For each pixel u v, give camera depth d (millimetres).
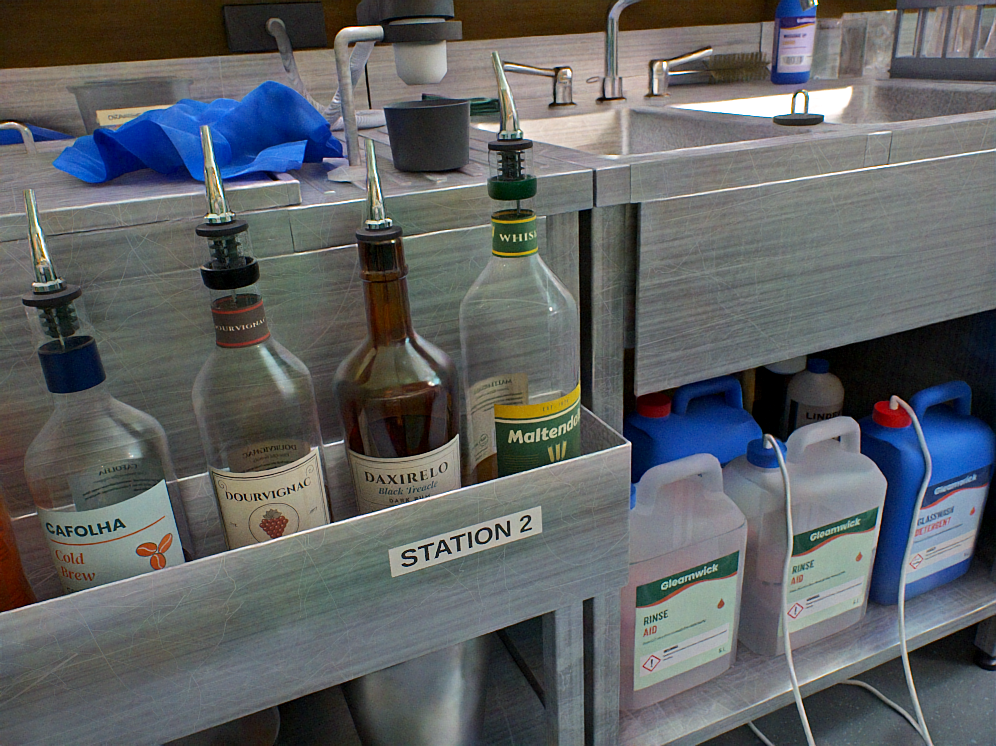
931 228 759
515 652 1050
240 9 1032
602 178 599
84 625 446
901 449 994
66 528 443
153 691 478
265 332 474
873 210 721
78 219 477
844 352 1348
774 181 664
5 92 967
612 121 998
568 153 674
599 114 988
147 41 1073
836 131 709
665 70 1078
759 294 702
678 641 913
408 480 514
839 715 1098
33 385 492
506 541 545
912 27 1483
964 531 1072
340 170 597
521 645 1047
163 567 474
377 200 476
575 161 631
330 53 1098
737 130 819
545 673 822
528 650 1038
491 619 566
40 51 1030
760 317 712
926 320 803
